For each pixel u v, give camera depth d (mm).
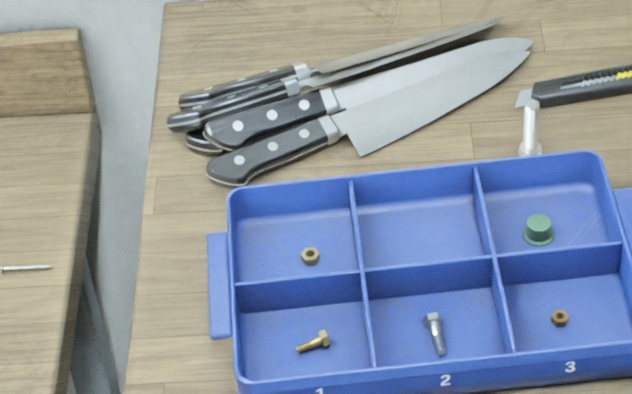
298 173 1236
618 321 1099
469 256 1154
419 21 1360
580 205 1182
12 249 1374
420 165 1232
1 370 1277
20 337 1301
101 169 1581
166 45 1362
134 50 1472
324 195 1183
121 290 1710
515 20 1352
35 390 1259
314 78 1285
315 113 1252
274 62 1335
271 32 1365
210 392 1086
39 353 1287
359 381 1045
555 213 1178
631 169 1212
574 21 1345
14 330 1307
